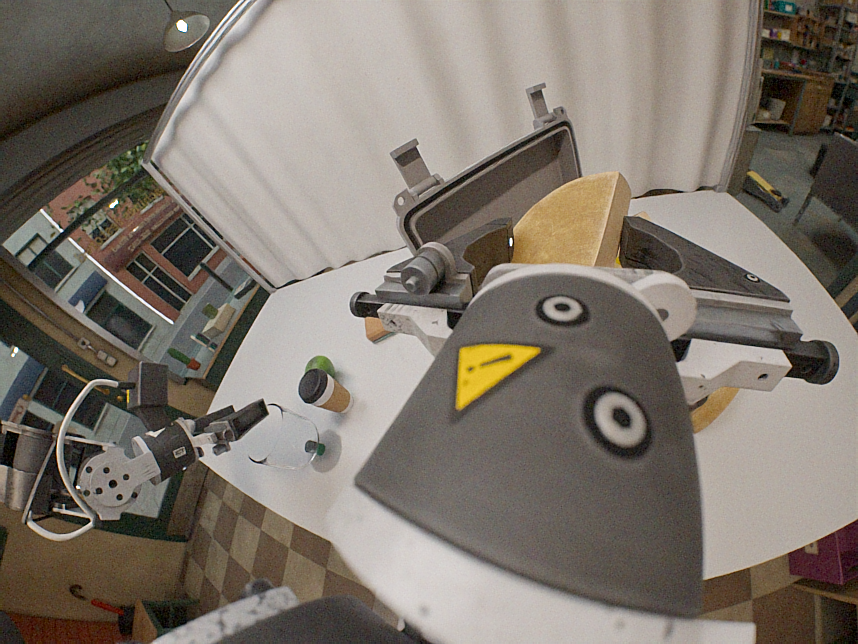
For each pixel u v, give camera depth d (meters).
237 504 1.192
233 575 0.857
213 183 0.590
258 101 0.401
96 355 0.890
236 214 0.698
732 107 0.231
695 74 0.226
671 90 0.279
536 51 0.304
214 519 1.160
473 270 0.087
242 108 0.417
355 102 0.427
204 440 0.187
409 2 0.259
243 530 1.053
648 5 0.166
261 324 0.846
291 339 0.682
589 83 0.330
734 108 0.229
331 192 0.613
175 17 0.480
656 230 0.080
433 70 0.361
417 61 0.345
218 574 0.872
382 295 0.099
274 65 0.345
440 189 0.189
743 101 0.198
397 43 0.320
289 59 0.335
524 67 0.338
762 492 0.111
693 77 0.234
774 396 0.153
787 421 0.127
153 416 0.163
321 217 0.690
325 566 0.820
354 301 0.107
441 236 0.237
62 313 0.690
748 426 0.160
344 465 0.372
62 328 0.678
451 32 0.306
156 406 0.166
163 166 0.516
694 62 0.210
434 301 0.086
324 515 0.323
